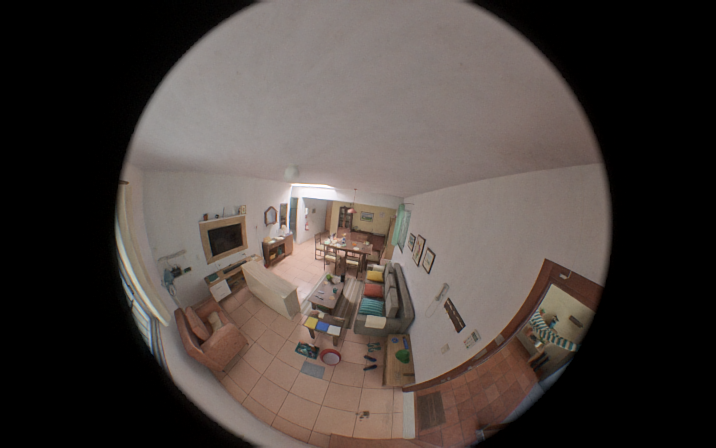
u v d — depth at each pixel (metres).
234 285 1.406
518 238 0.272
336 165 1.300
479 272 0.572
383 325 1.356
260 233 2.657
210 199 0.939
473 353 0.207
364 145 0.716
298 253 4.215
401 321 1.381
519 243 0.259
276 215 3.188
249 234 2.235
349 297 2.555
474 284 0.582
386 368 0.748
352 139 0.642
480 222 0.671
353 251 3.225
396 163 0.972
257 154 0.742
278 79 0.103
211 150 0.278
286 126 0.427
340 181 2.553
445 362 0.353
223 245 1.315
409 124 0.393
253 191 2.171
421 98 0.212
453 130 0.312
